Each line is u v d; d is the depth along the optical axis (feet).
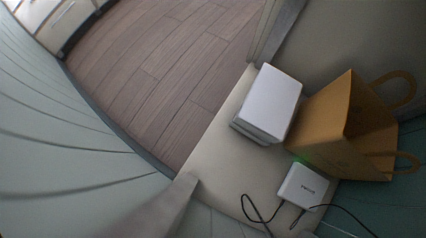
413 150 0.464
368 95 0.846
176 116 1.921
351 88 0.935
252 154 1.416
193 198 1.235
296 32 1.018
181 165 1.760
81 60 2.133
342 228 0.847
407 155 0.297
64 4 1.269
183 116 1.925
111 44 2.228
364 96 0.887
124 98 1.956
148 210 0.375
